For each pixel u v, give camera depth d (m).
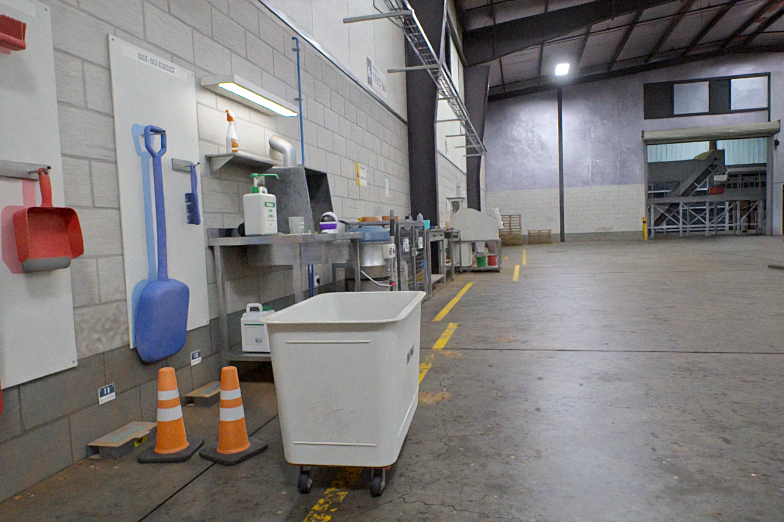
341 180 5.466
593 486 1.829
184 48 2.954
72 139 2.203
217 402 2.907
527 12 16.811
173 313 2.635
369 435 1.757
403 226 5.590
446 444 2.233
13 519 1.756
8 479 1.897
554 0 16.156
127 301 2.477
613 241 23.954
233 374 2.199
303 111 4.552
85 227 2.259
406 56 8.625
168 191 2.777
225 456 2.145
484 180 25.841
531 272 10.081
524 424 2.423
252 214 3.112
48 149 2.077
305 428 1.791
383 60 7.254
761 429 2.258
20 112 1.963
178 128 2.869
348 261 4.664
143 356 2.514
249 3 3.681
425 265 6.748
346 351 1.731
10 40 1.837
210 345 3.135
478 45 17.218
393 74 7.808
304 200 3.685
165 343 2.619
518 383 3.054
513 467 1.997
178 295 2.646
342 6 5.617
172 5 2.858
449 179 13.518
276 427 2.506
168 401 2.214
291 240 3.001
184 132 2.920
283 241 3.013
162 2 2.780
